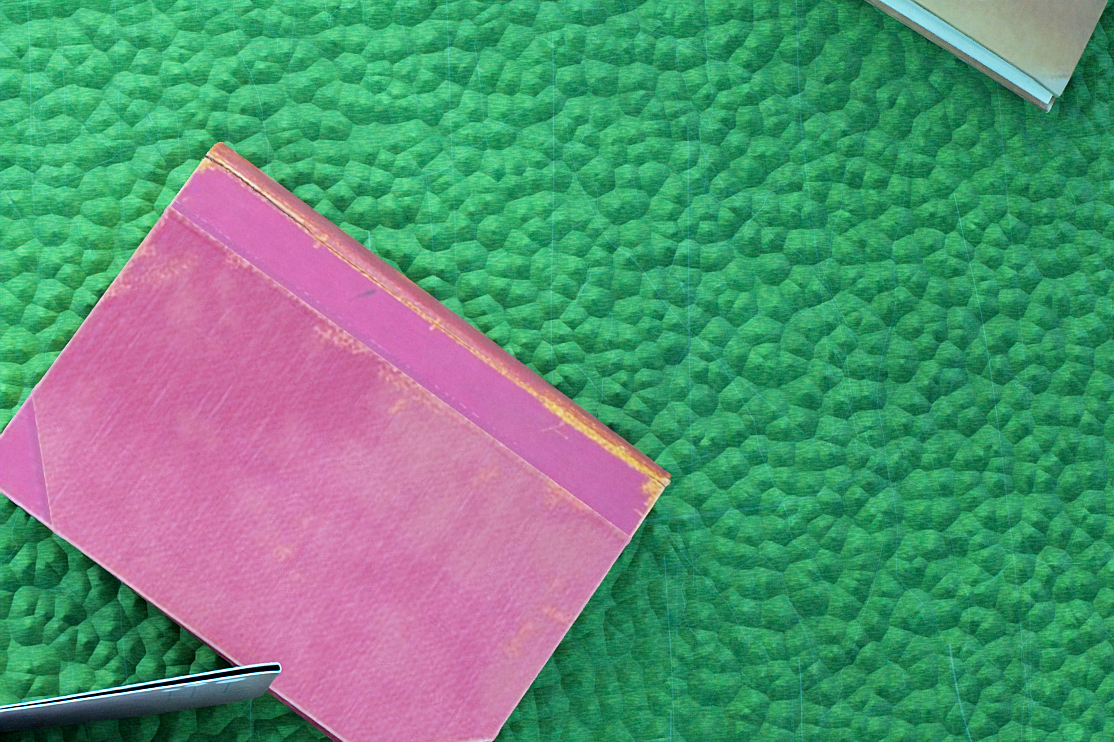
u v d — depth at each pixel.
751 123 1.182
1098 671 1.140
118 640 1.145
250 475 1.120
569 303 1.168
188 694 1.047
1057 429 1.158
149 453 1.122
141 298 1.133
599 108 1.183
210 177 1.141
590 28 1.189
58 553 1.151
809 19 1.190
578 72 1.186
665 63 1.186
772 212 1.175
